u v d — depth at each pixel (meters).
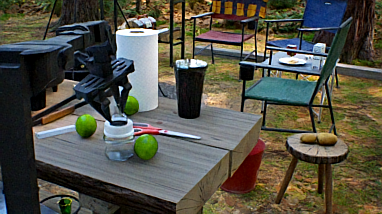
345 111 3.607
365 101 3.865
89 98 0.863
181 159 0.991
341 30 2.288
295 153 2.031
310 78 4.564
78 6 6.843
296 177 2.501
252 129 1.187
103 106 0.894
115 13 5.358
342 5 4.015
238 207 2.198
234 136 1.121
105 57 0.871
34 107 1.265
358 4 5.085
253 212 2.156
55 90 1.445
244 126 1.188
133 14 8.682
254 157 2.236
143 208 0.866
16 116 0.515
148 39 1.221
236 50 5.385
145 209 0.865
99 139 1.087
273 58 3.556
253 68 2.462
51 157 0.985
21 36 6.626
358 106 3.734
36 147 1.034
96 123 1.090
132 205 0.879
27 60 0.505
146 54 1.232
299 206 2.209
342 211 2.165
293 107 3.671
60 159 0.977
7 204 0.552
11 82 0.502
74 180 0.928
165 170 0.939
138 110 1.282
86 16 6.946
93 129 1.077
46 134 1.090
